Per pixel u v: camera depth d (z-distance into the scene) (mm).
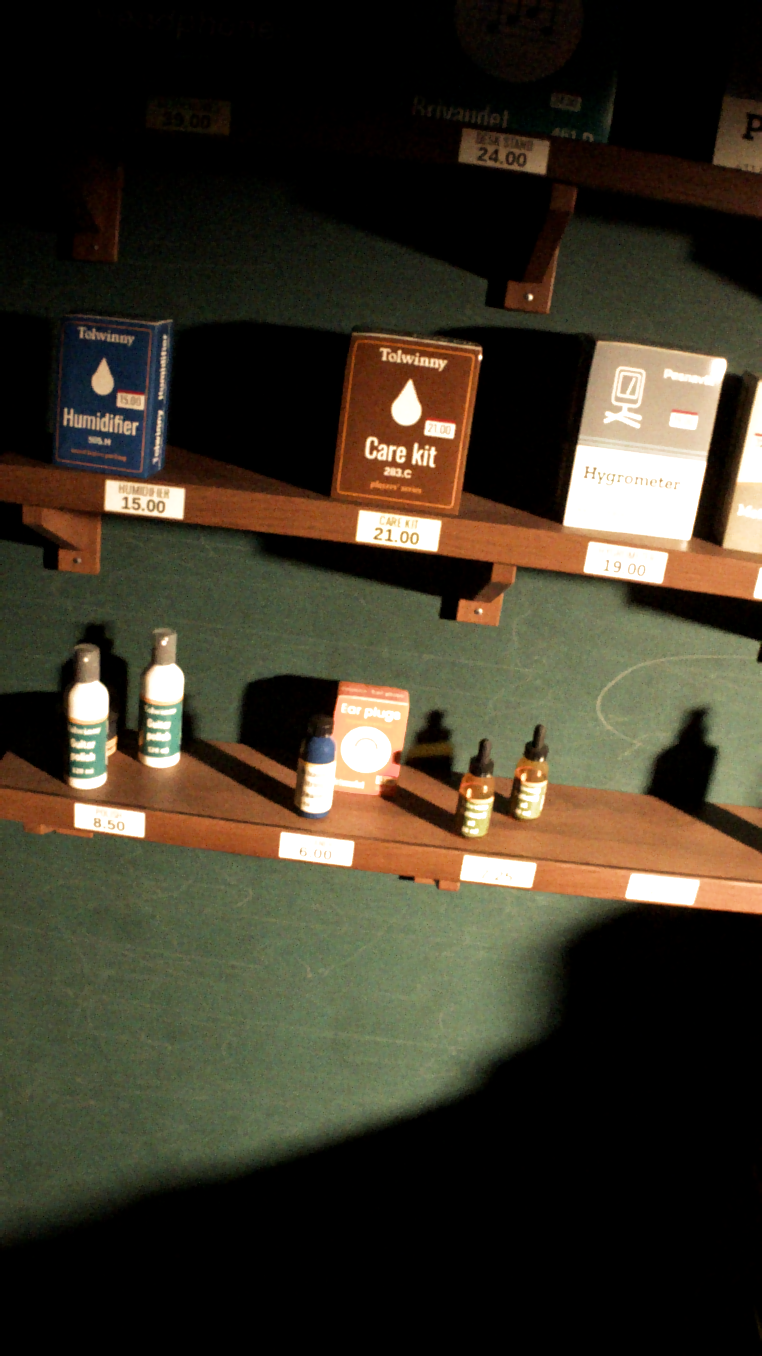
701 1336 1533
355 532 913
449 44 796
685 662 1139
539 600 1120
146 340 902
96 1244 1517
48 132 813
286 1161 1429
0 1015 1352
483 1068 1354
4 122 795
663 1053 1338
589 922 1265
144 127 794
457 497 954
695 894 1035
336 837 1023
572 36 799
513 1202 1448
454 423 930
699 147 837
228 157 966
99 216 952
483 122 822
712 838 1124
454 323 1019
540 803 1106
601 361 921
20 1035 1364
